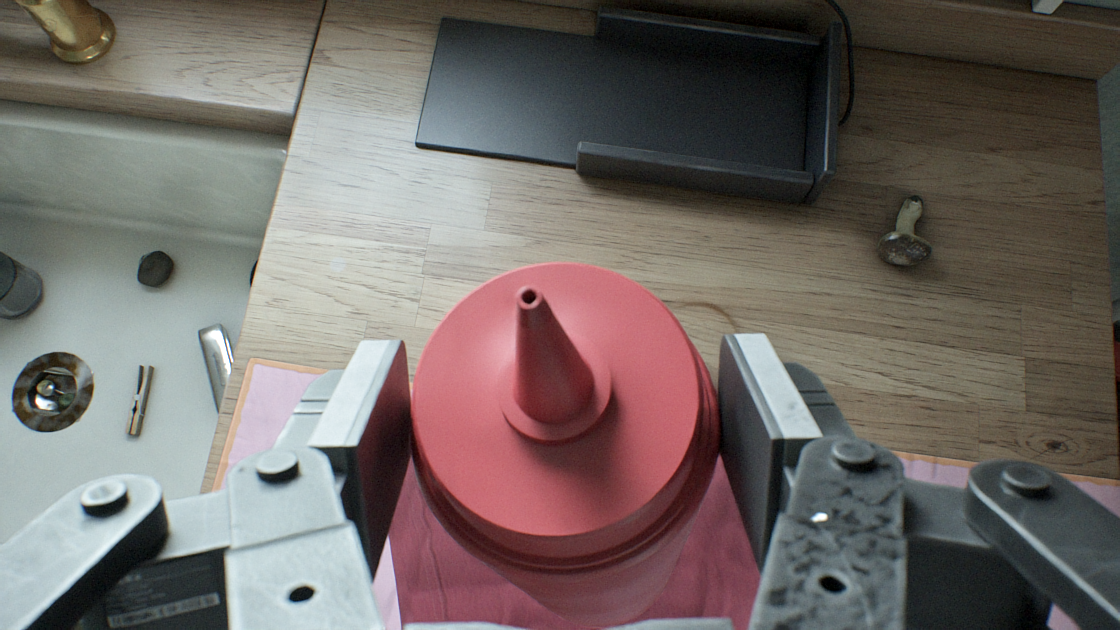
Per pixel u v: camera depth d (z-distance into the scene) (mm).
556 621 567
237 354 627
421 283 645
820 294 649
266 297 640
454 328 135
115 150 754
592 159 645
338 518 93
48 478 849
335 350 629
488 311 135
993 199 676
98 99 702
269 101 688
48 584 83
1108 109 776
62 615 82
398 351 138
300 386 620
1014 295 652
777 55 690
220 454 605
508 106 684
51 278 910
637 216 665
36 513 838
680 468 124
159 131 725
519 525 122
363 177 670
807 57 687
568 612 210
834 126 624
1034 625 97
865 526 90
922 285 653
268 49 703
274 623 71
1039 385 631
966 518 98
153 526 95
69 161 792
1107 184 905
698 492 137
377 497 120
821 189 639
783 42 672
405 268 649
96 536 90
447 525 138
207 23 709
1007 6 647
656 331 132
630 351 131
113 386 879
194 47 702
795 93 693
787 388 122
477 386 131
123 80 692
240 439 608
